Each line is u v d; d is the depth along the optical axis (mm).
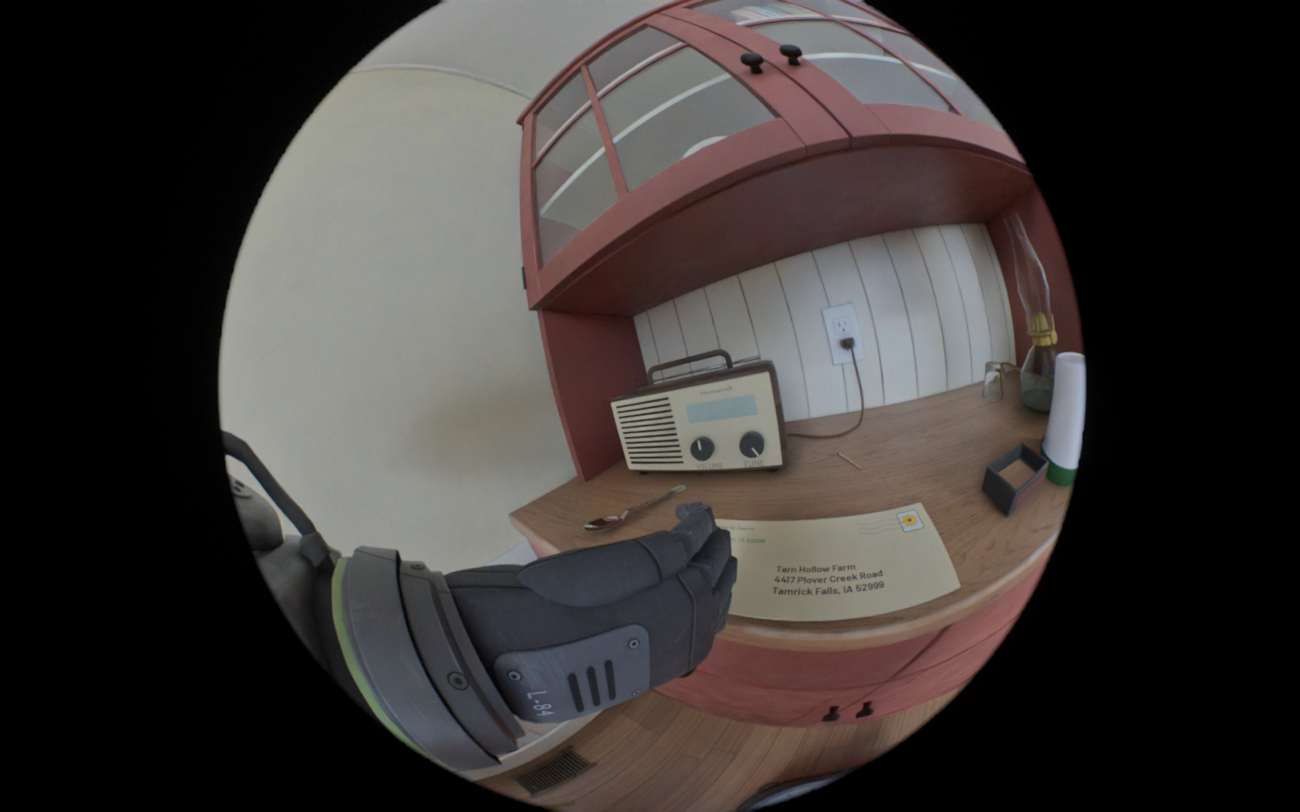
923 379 258
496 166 385
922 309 238
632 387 569
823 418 387
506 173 415
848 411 364
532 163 339
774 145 126
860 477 184
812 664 66
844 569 97
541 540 234
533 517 293
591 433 439
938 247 174
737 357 484
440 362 305
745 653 101
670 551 60
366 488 154
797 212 222
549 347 392
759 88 102
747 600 109
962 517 51
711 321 502
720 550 81
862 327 325
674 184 191
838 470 216
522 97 401
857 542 112
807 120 96
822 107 82
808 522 161
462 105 215
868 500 147
